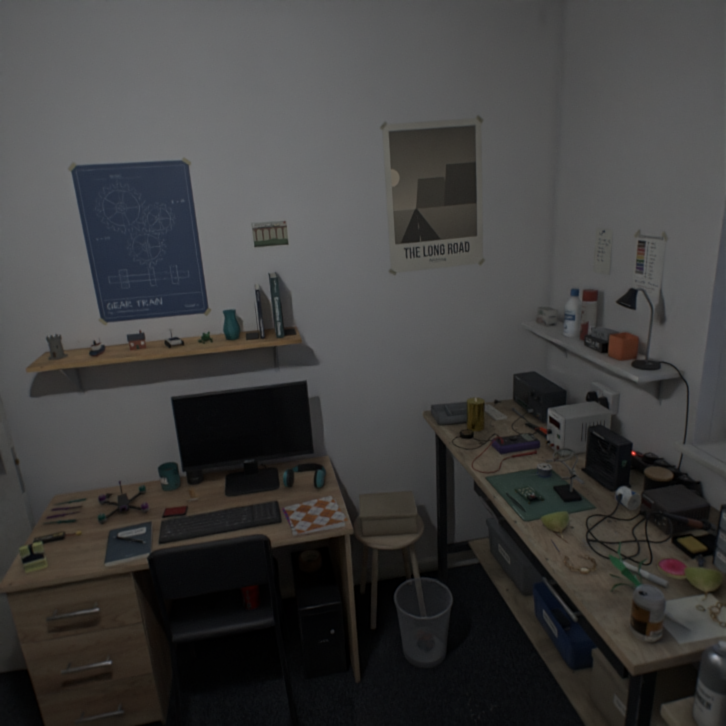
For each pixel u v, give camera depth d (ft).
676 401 6.191
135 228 7.124
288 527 6.768
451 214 7.874
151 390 7.756
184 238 7.272
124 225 7.088
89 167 6.826
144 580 6.830
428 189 7.713
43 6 6.284
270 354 7.944
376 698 7.241
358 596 9.049
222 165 7.117
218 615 6.742
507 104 7.604
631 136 6.408
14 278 7.015
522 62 7.485
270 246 7.512
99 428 7.764
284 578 9.050
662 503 5.385
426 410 8.690
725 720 3.765
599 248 7.217
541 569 5.611
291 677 7.627
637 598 4.128
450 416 8.016
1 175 6.670
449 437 7.662
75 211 6.936
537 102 7.676
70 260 7.083
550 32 7.446
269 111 7.047
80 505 7.537
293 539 6.555
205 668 7.856
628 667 4.056
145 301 7.396
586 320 7.172
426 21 7.109
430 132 7.505
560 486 6.202
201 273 7.438
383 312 8.098
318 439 8.468
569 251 7.905
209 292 7.534
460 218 7.917
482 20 7.237
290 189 7.363
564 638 6.699
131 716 6.872
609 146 6.804
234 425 7.492
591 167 7.196
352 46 7.022
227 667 7.850
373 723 6.908
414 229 7.834
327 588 7.535
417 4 7.032
